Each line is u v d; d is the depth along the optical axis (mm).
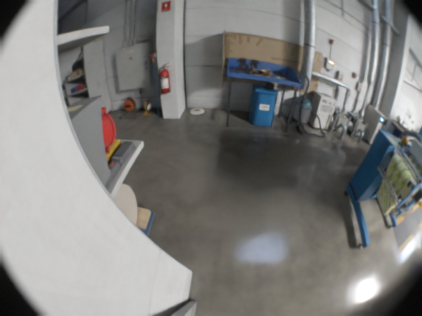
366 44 1281
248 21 1866
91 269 100
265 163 1943
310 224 1249
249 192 1608
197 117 2803
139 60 2281
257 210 1437
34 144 55
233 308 669
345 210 1285
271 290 777
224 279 908
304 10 1308
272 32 1938
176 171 1814
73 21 1258
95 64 2106
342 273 674
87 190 139
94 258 117
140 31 2013
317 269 833
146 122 2685
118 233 197
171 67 2145
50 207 70
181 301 545
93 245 126
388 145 721
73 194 112
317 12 1337
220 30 2049
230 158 2004
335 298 464
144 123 2660
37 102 51
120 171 402
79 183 125
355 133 2463
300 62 2199
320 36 1708
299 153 2105
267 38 2027
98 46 1937
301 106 2242
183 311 377
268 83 2269
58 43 83
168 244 1140
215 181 1719
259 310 623
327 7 1138
